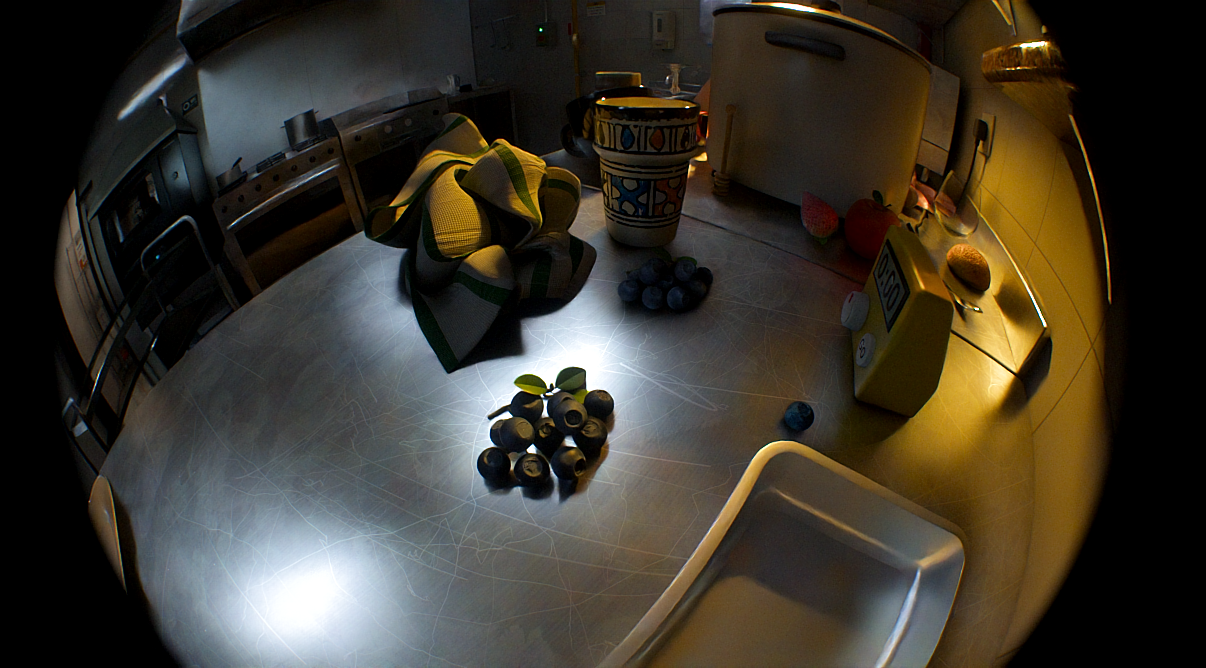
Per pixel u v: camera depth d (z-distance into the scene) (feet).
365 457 0.507
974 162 1.133
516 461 0.516
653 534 0.423
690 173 1.484
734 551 0.387
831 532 0.377
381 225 0.957
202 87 2.910
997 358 0.565
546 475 0.470
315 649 0.231
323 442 0.521
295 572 0.324
